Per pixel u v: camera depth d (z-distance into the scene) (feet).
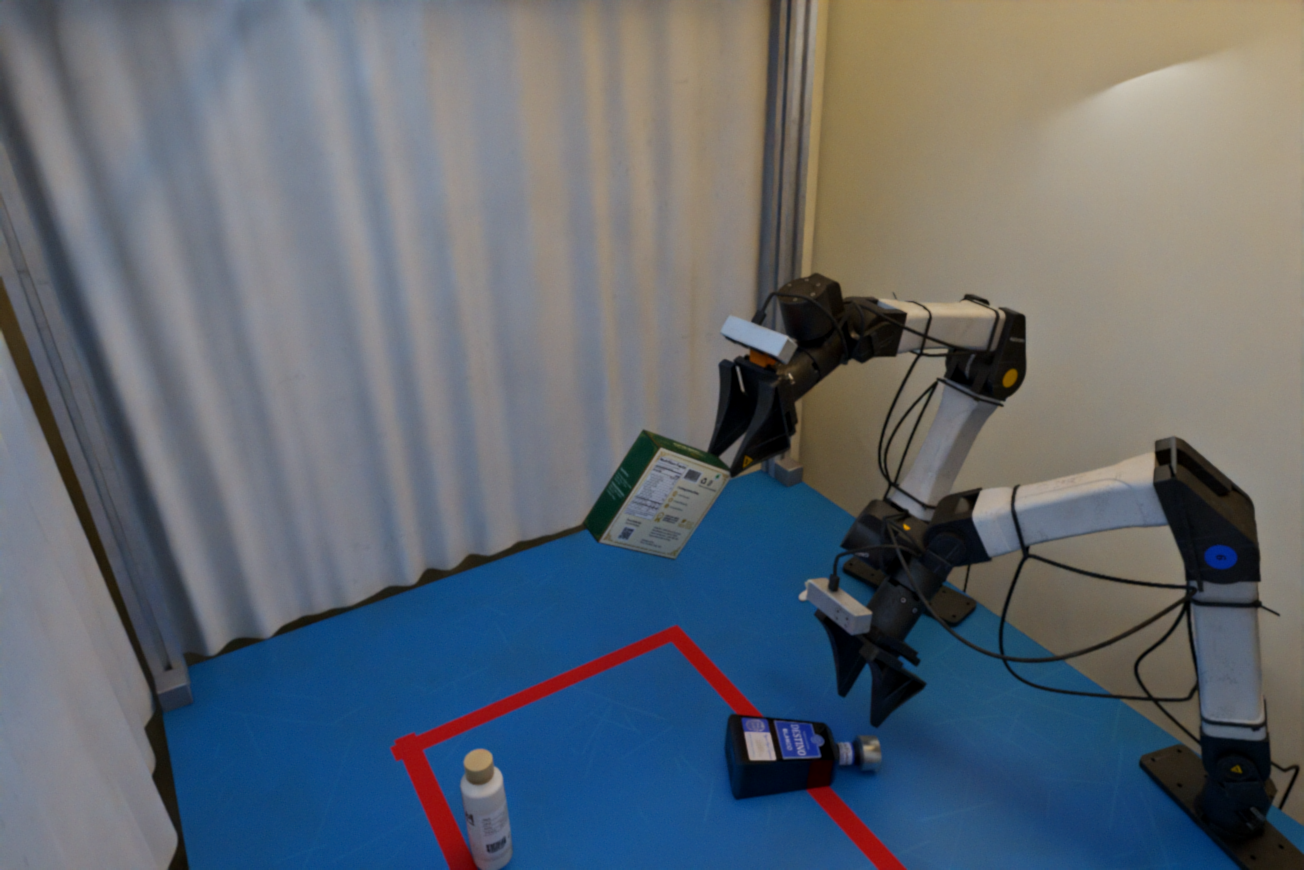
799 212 4.833
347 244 3.838
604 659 4.204
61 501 3.399
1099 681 5.400
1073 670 4.088
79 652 2.847
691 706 3.939
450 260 4.118
